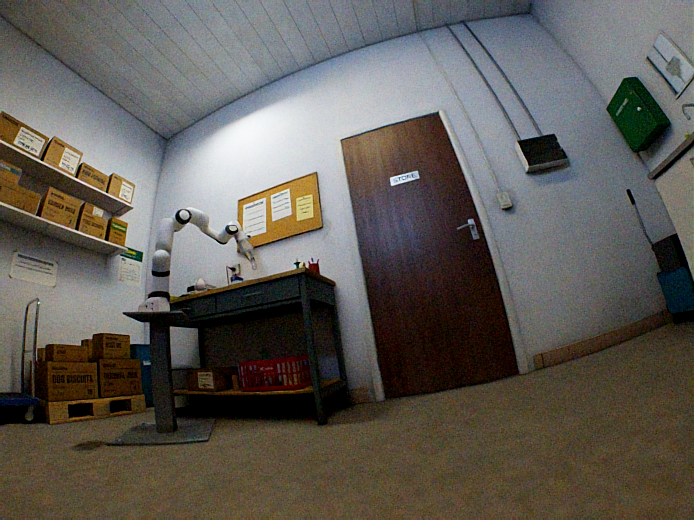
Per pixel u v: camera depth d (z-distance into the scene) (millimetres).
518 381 1340
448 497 476
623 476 312
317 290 1667
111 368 1561
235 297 1627
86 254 1977
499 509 382
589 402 722
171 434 1105
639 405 535
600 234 1535
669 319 1223
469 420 962
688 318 1083
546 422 711
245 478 684
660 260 1207
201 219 1745
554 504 334
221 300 1654
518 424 776
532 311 1567
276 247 2211
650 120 1217
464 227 1835
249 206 2393
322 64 2719
